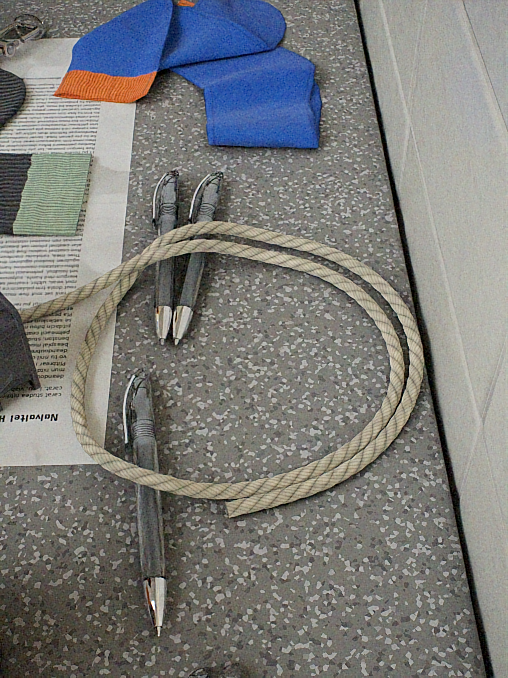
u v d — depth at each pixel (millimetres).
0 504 431
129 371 484
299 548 416
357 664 381
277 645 387
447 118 443
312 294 520
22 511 429
